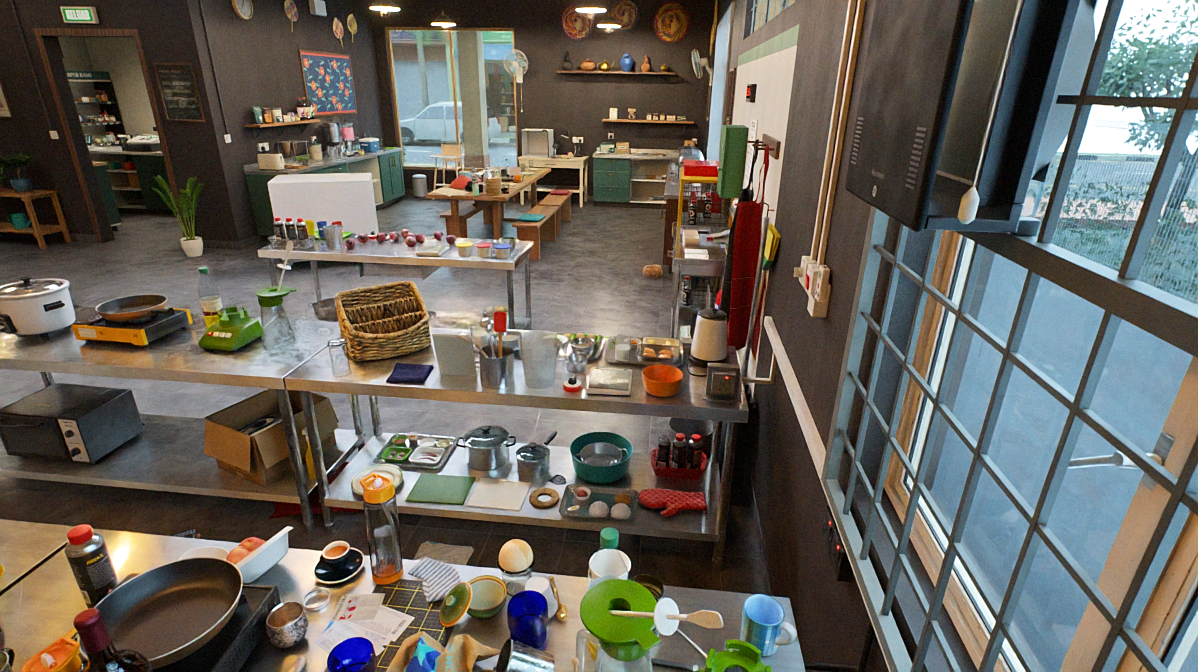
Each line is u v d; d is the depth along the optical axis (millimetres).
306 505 2684
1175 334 507
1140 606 553
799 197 2283
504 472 2853
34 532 1566
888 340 1206
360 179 6434
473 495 2682
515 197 10568
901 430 1414
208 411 3718
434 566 1477
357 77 9673
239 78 7078
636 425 3656
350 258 4153
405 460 2927
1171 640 672
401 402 3866
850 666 1310
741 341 3205
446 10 9827
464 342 2341
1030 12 686
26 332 2679
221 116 6833
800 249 2212
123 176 9351
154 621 1178
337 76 9077
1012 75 711
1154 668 526
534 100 10194
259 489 2702
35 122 6953
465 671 1201
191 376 2452
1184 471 507
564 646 1277
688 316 4774
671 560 2618
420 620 1328
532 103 10216
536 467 2797
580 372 2489
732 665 1112
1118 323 604
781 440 2348
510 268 4048
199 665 1128
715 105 7443
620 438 2948
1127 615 559
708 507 2642
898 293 1317
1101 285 597
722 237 4372
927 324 1313
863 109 982
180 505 2896
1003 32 742
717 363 2308
